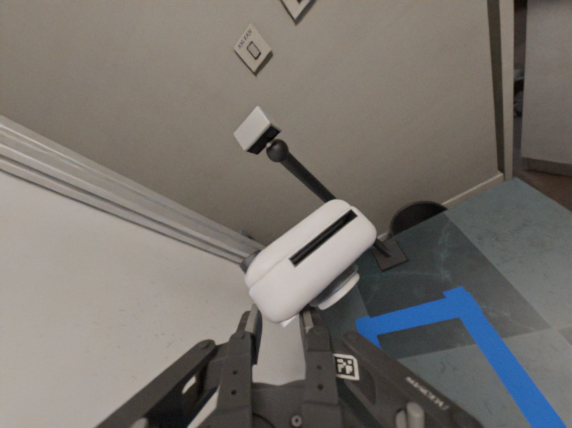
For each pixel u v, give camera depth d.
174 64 0.501
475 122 0.706
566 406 0.226
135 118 0.582
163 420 0.075
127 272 0.276
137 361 0.219
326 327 0.472
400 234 0.455
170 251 0.340
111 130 0.598
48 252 0.227
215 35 0.470
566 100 0.596
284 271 0.117
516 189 0.350
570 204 0.772
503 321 0.290
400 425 0.068
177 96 0.553
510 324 0.284
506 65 0.581
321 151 0.727
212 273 0.385
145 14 0.433
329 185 0.850
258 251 0.132
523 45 1.195
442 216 0.412
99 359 0.200
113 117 0.573
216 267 0.395
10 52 0.451
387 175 0.843
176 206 0.320
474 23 0.503
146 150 0.655
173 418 0.079
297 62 0.526
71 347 0.191
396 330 0.375
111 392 0.194
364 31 0.494
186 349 0.262
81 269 0.240
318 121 0.646
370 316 0.418
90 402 0.181
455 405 0.066
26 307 0.189
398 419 0.070
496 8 0.493
